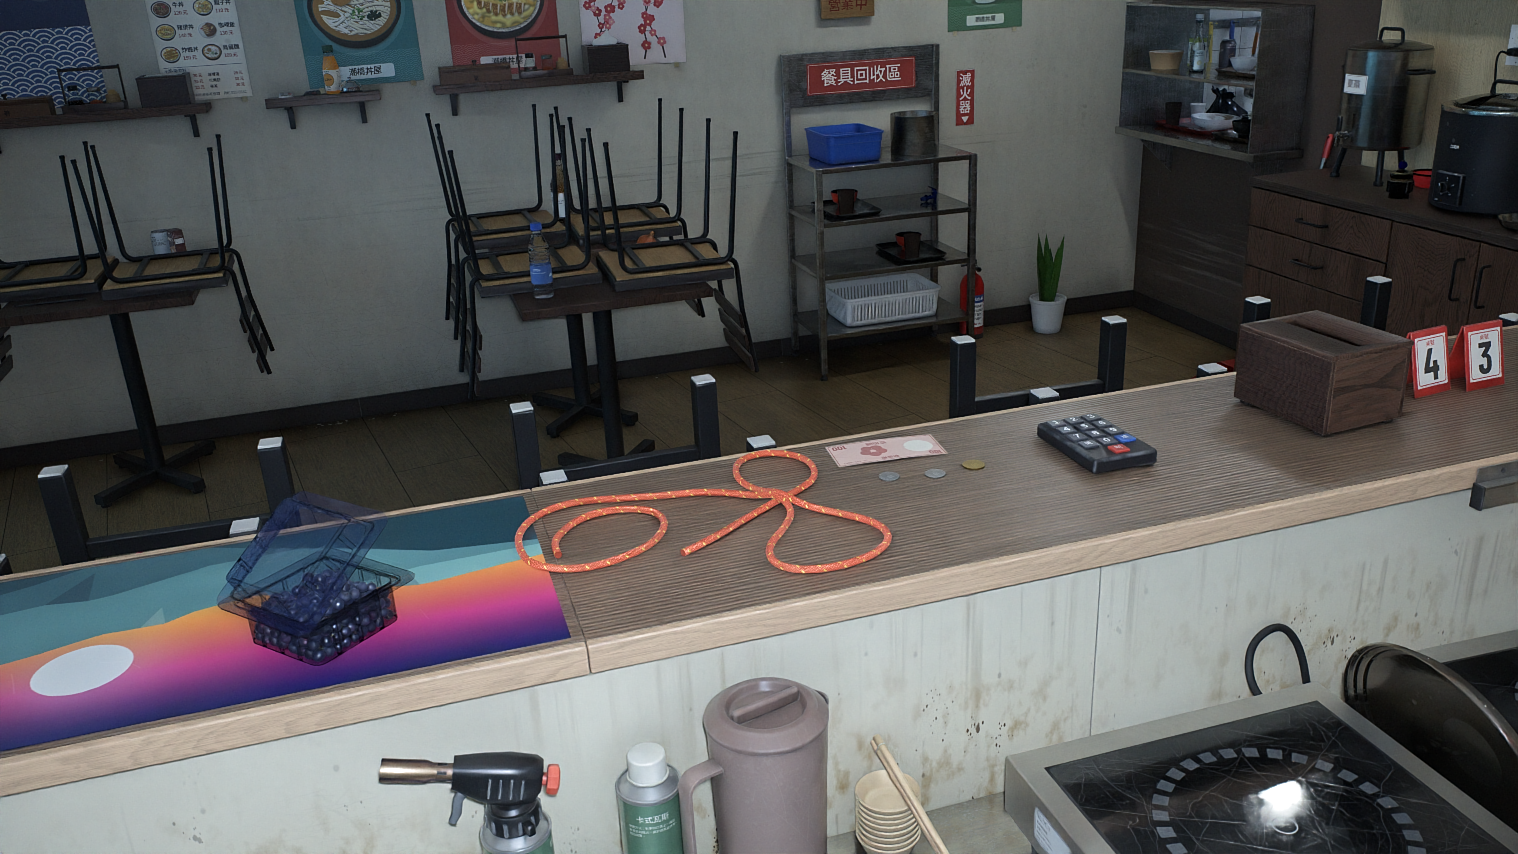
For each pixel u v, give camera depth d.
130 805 1.113
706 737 1.289
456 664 1.141
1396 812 1.193
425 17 4.609
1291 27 4.598
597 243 4.467
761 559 1.311
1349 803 1.209
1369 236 3.869
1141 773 1.267
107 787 1.101
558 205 4.824
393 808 1.200
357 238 4.804
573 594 1.257
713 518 1.411
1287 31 4.598
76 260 4.396
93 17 4.272
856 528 1.370
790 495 1.427
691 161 5.119
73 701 1.108
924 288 5.451
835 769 1.358
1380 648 1.278
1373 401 1.559
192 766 1.119
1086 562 1.318
